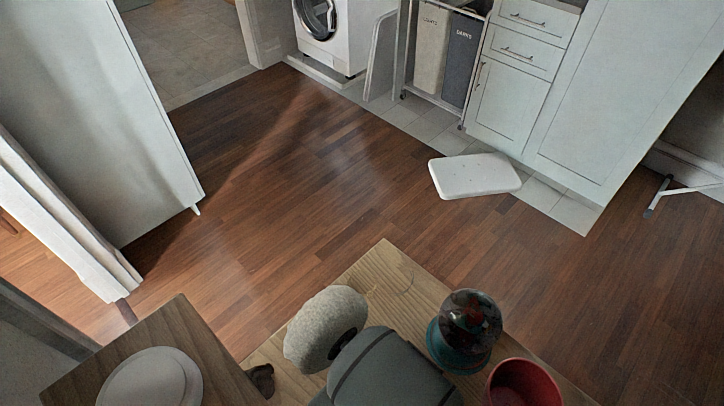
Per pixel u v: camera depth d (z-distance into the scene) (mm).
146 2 3758
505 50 1800
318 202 2029
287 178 2147
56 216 1267
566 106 1790
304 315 500
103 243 1468
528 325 1581
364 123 2475
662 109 1505
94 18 1190
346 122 2482
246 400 295
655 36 1396
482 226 1922
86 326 1577
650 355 1496
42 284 1706
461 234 1890
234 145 2334
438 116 2523
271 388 607
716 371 1452
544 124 1916
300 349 494
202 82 2801
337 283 738
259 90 2730
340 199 2043
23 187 1140
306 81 2806
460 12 2002
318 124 2469
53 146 1301
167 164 1673
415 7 2246
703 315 1604
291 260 1792
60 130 1291
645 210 1972
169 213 1826
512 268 1761
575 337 1546
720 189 1995
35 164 1180
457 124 2467
